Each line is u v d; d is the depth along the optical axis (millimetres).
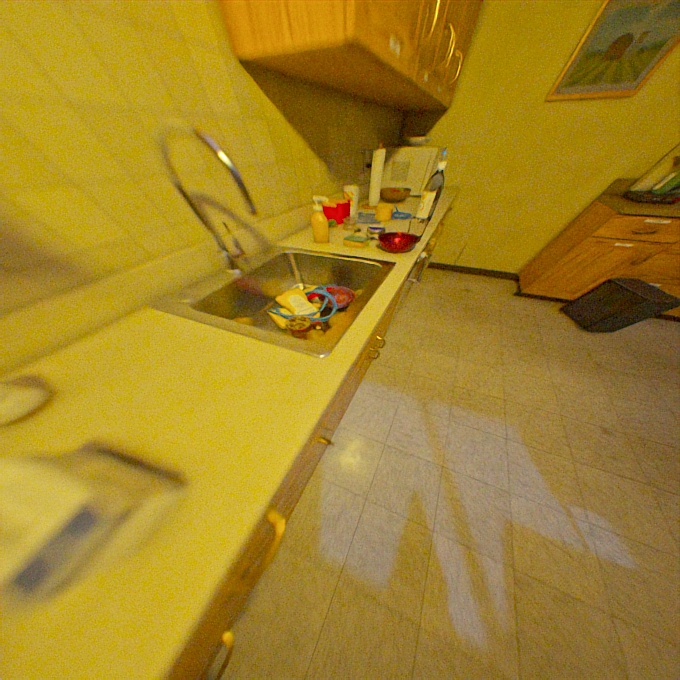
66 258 367
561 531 772
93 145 341
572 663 578
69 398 319
